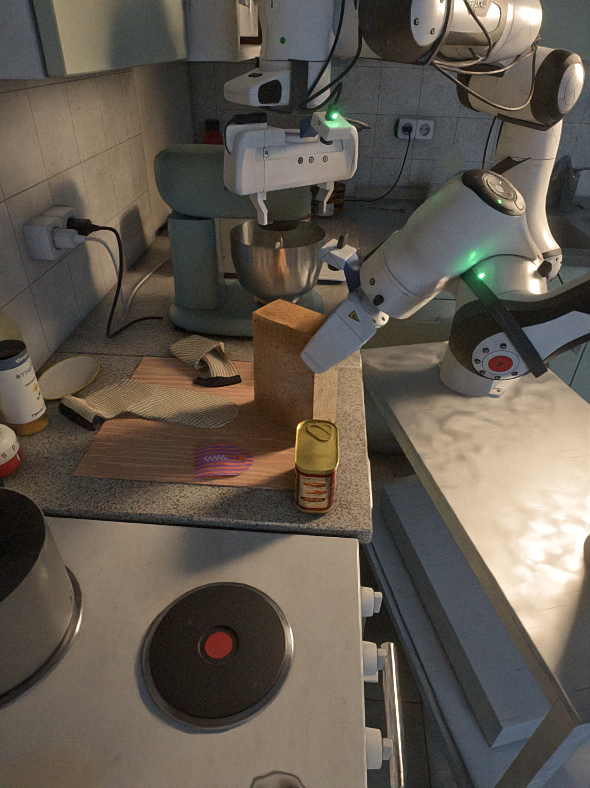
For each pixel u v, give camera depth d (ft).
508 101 2.758
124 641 1.785
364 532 2.194
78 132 3.452
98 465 2.460
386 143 6.313
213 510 2.256
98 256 3.885
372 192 6.618
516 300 1.610
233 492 2.348
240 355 3.343
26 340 2.995
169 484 2.380
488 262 1.777
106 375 3.117
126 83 4.192
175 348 3.258
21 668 1.600
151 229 5.022
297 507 2.251
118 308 3.869
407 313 1.995
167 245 5.030
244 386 3.037
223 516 2.230
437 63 2.042
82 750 1.504
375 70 5.872
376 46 1.886
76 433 2.663
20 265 2.889
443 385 4.120
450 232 1.668
